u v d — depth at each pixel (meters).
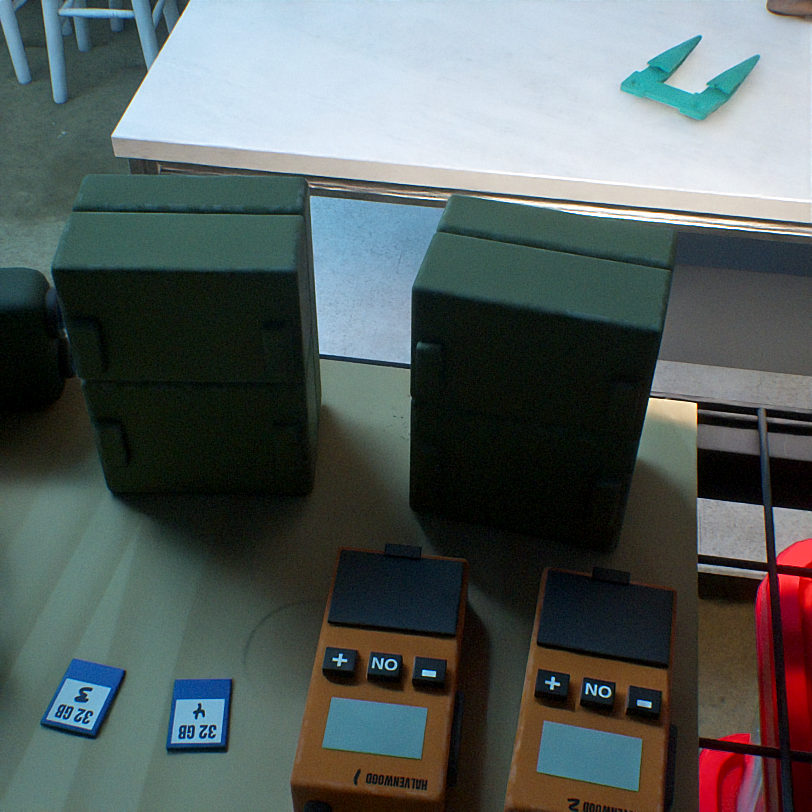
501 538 0.571
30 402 0.618
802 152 1.324
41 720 0.500
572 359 0.486
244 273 0.489
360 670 0.488
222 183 0.530
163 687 0.514
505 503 0.558
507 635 0.533
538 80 1.425
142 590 0.549
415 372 0.514
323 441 0.614
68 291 0.496
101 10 2.906
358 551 0.527
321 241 2.308
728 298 1.967
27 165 2.874
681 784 0.485
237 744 0.496
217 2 1.552
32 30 3.322
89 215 0.513
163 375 0.530
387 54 1.464
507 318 0.480
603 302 0.476
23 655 0.524
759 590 0.760
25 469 0.599
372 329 2.134
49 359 0.604
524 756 0.462
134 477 0.578
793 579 0.739
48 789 0.481
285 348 0.509
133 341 0.516
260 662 0.523
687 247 1.964
